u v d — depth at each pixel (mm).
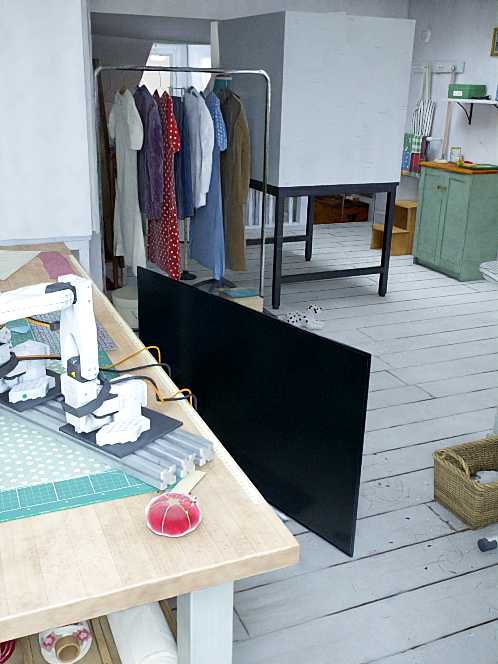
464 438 3097
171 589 833
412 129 6304
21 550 864
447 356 4021
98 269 3654
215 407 2656
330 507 2274
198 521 896
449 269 5591
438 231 5664
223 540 893
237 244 3935
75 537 891
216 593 1047
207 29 6870
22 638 1303
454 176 5415
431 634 1992
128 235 3848
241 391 2511
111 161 4210
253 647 1930
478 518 2434
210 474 1040
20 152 2444
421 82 6215
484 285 5458
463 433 3141
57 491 982
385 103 4585
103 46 7618
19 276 2019
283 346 2288
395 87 4576
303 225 7500
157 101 3758
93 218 2688
